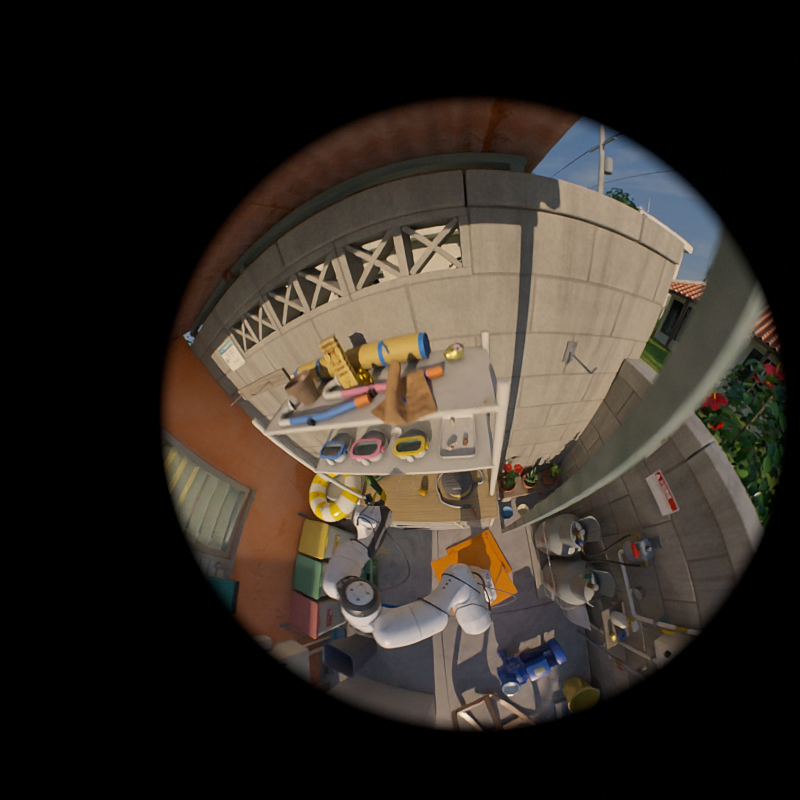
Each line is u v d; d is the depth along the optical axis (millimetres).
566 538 790
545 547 1002
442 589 351
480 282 419
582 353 621
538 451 1246
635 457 135
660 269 304
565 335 562
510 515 1491
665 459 445
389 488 999
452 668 516
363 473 602
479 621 291
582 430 1092
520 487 1491
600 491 887
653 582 332
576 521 919
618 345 585
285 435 854
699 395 65
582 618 590
